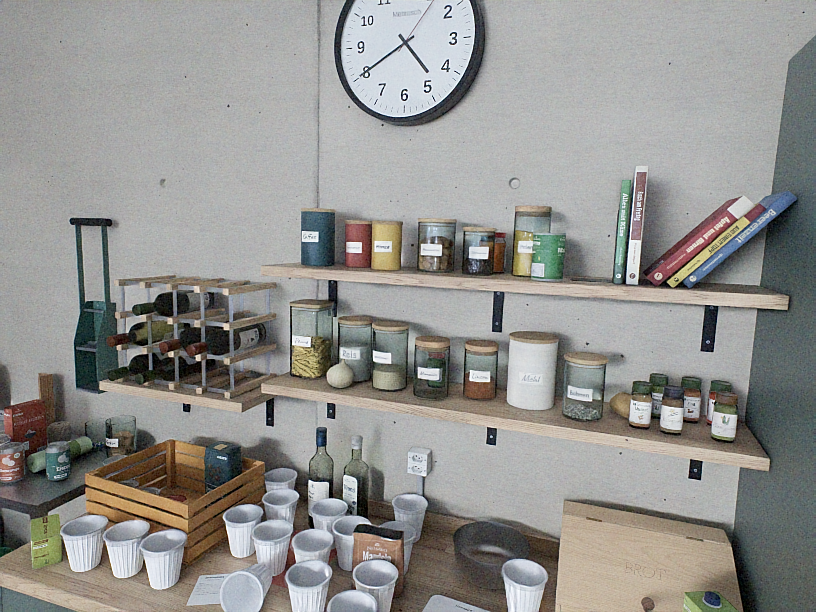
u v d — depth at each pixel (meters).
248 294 1.821
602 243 1.419
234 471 1.654
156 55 1.837
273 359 1.816
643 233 1.383
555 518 1.546
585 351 1.465
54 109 2.020
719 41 1.284
